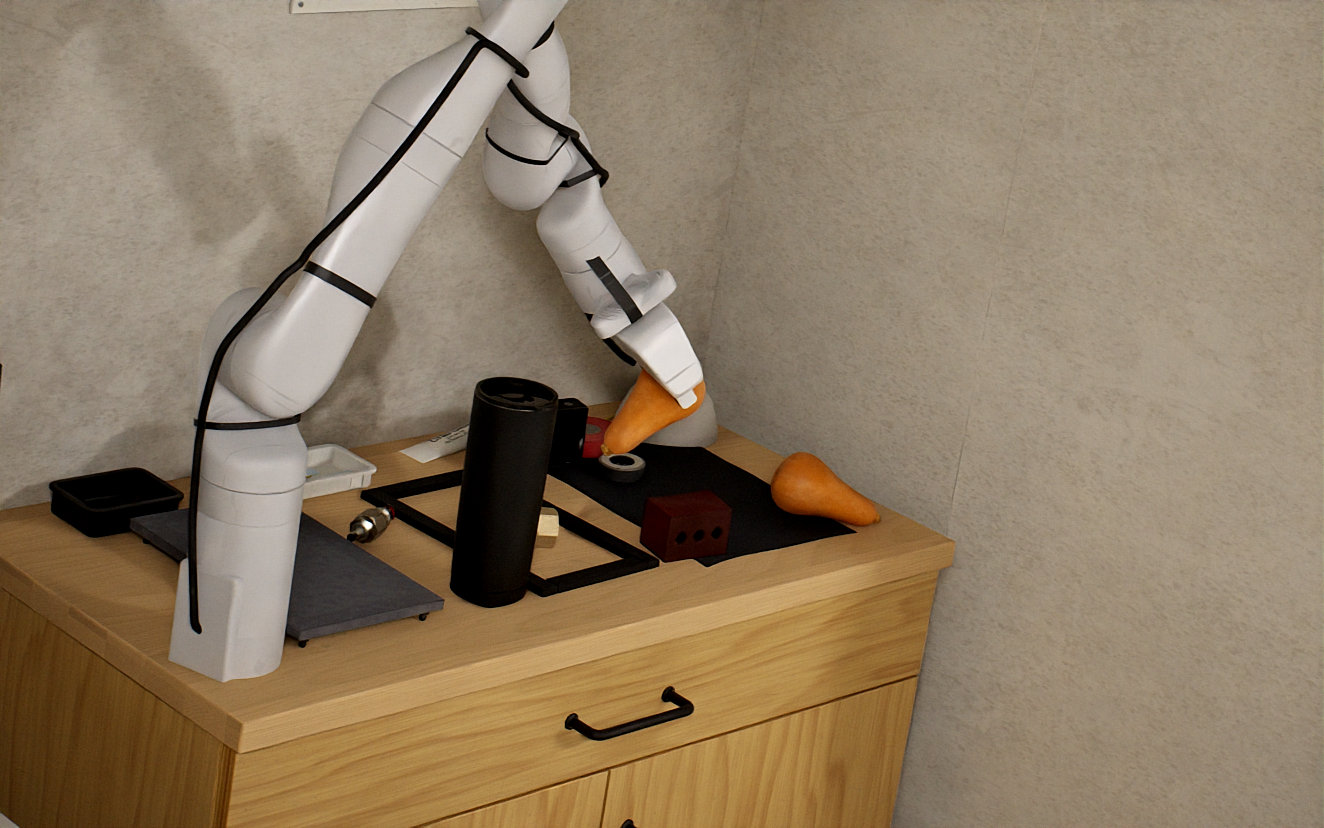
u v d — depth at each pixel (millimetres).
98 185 2780
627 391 3405
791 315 3388
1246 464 2969
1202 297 2993
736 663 2938
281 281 2454
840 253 3330
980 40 3173
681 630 2841
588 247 2812
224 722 2473
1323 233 2890
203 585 2516
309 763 2541
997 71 3159
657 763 2891
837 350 3342
